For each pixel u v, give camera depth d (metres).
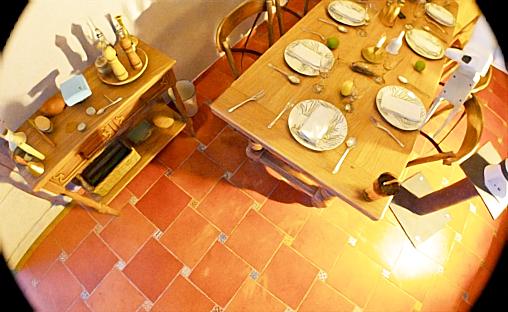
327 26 1.385
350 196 0.938
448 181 1.795
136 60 1.072
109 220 1.604
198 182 1.744
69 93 0.966
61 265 1.452
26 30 0.811
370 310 1.400
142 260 1.502
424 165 1.851
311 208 1.683
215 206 1.672
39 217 1.459
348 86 1.093
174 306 1.392
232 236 1.589
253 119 1.083
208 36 1.878
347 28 1.387
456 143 1.953
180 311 1.381
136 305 1.382
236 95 1.139
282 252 1.552
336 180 0.966
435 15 1.504
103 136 1.102
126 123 1.190
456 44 2.575
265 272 1.497
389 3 1.524
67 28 0.975
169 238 1.570
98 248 1.519
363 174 0.980
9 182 1.123
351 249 1.567
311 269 1.510
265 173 1.788
